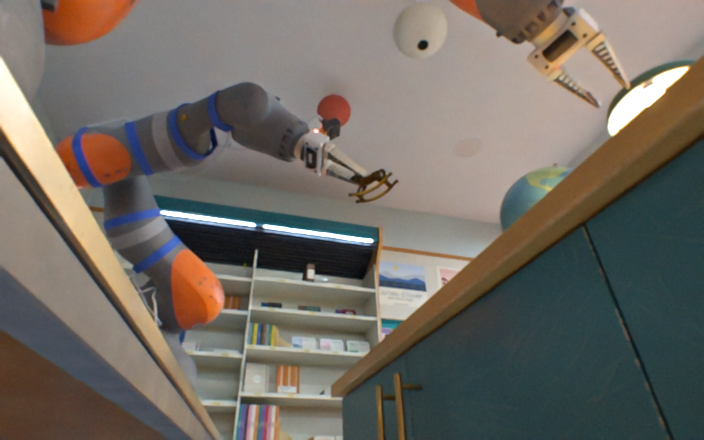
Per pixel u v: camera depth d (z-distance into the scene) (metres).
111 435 0.622
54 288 0.140
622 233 0.350
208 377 2.656
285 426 2.622
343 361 2.828
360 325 2.974
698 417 0.275
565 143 3.207
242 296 3.002
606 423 0.340
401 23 1.997
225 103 0.835
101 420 0.499
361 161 3.356
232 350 2.535
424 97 2.820
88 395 0.375
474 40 2.469
